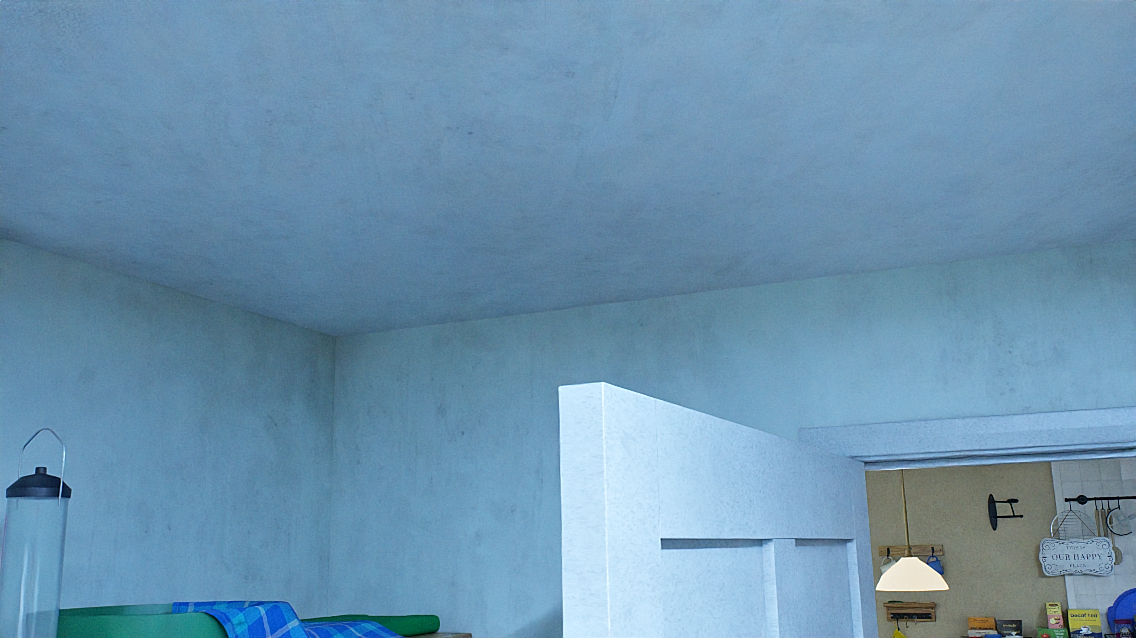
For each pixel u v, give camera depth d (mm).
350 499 2005
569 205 1333
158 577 1602
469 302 1834
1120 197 1351
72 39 881
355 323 1979
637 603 804
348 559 1981
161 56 915
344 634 1570
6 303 1407
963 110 1068
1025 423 1536
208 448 1730
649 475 855
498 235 1452
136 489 1580
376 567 1953
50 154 1128
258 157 1150
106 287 1568
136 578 1562
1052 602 5566
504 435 1898
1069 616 5503
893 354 1646
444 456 1940
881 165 1217
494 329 1949
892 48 931
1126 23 895
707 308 1787
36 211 1309
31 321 1440
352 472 2016
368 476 1999
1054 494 5748
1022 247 1570
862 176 1252
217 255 1516
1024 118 1091
